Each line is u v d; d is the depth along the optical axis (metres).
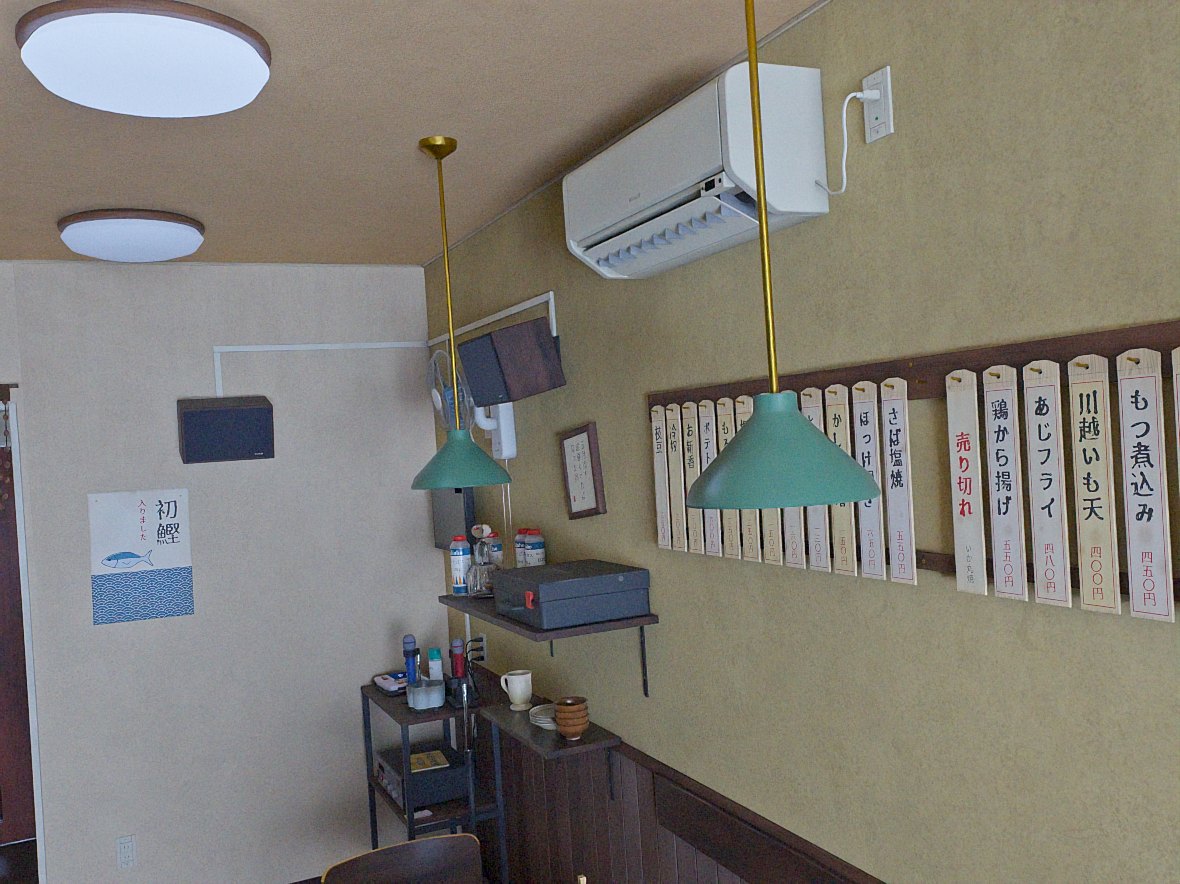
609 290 3.017
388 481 4.631
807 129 2.071
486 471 2.760
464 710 3.765
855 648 2.106
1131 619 1.531
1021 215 1.663
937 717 1.907
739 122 2.005
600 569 2.947
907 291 1.905
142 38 1.849
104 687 4.147
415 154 2.950
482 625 4.282
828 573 2.169
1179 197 1.424
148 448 4.231
